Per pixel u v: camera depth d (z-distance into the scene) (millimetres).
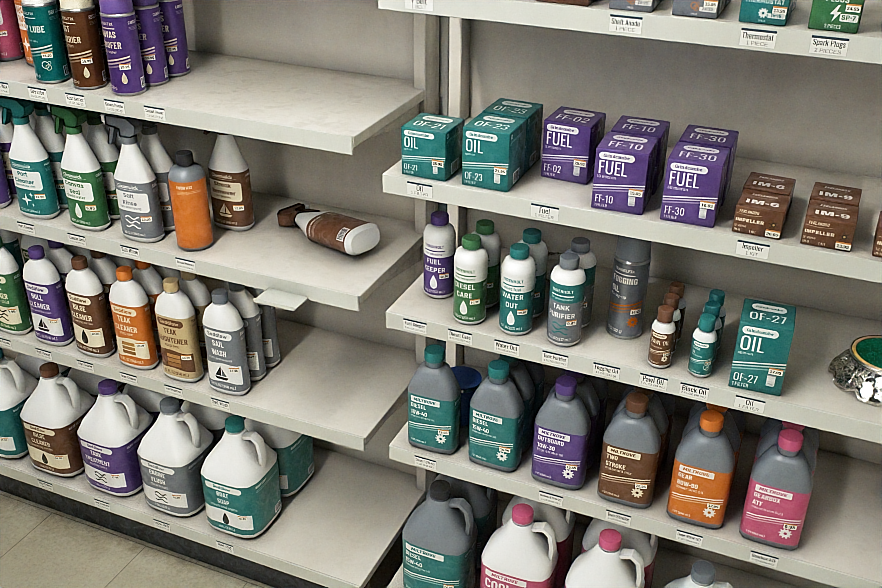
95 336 2236
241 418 2215
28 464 2518
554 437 1827
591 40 1802
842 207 1477
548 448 1844
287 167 2216
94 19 1867
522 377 1893
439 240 1815
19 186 2106
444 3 1508
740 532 1765
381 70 2006
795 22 1362
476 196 1641
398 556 2434
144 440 2291
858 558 1723
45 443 2416
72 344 2320
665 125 1625
